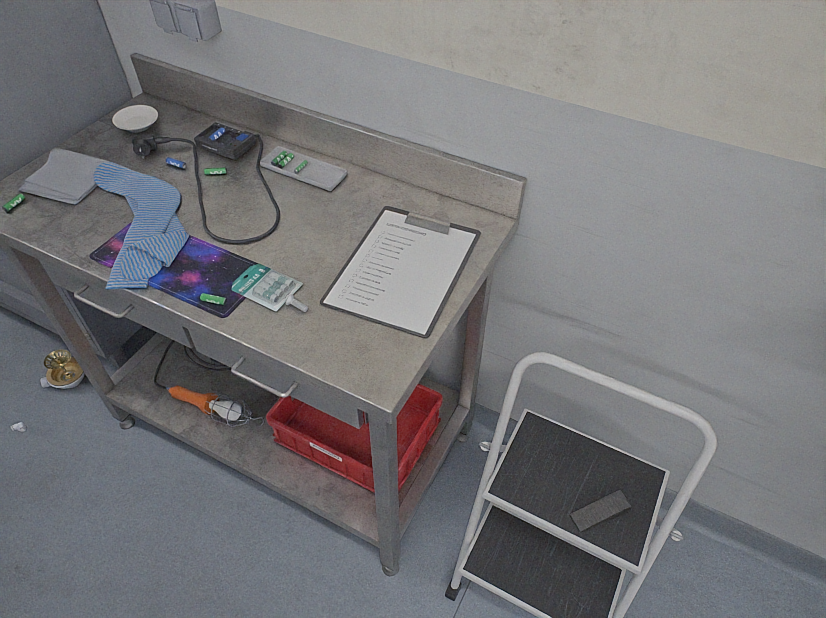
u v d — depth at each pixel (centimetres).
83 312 191.8
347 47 134.0
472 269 129.7
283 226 138.0
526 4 110.2
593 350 159.7
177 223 137.2
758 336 133.4
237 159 153.7
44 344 230.4
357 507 169.6
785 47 96.6
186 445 203.9
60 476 196.9
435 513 189.5
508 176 133.8
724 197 116.5
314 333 118.4
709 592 175.9
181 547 182.7
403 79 132.5
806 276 119.4
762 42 97.5
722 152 111.2
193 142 156.8
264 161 152.4
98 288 139.3
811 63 96.4
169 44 159.2
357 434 183.6
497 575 155.5
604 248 136.9
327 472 176.2
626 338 151.6
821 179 106.7
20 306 212.4
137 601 173.3
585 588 153.7
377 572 178.3
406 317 120.5
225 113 162.6
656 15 101.8
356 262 130.2
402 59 129.4
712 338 139.4
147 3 153.5
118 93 175.1
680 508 128.1
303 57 141.4
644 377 157.6
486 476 148.5
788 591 176.5
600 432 181.0
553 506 142.9
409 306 122.4
